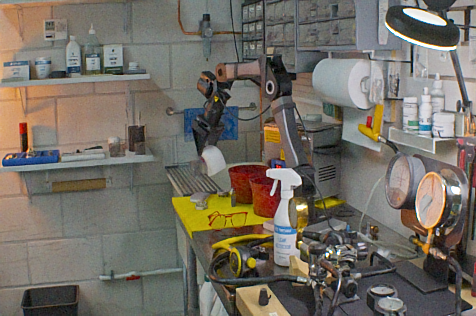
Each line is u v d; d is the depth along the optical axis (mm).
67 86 2633
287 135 1721
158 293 2899
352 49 1585
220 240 1653
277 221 1432
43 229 2684
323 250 1147
